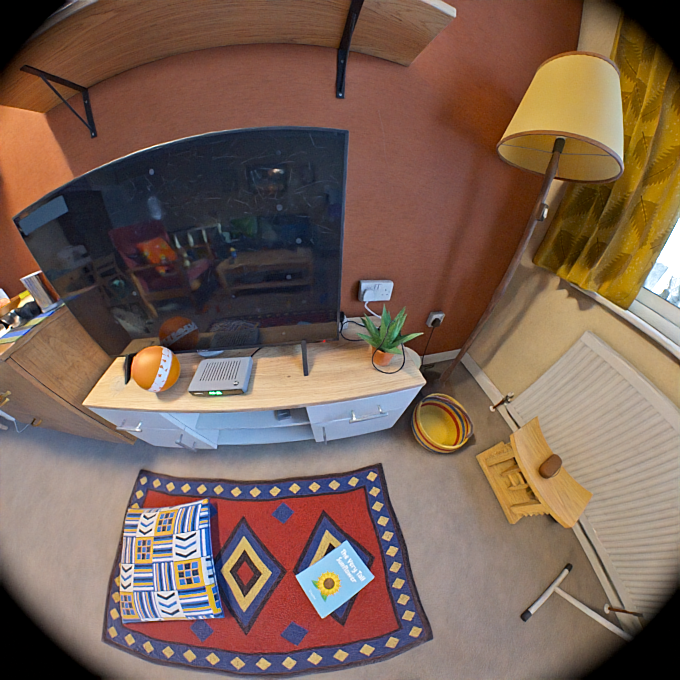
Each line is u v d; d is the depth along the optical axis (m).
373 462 0.715
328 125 0.341
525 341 0.751
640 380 0.202
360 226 0.559
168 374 0.386
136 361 0.330
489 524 0.438
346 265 0.646
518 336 0.794
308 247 0.370
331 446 0.770
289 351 0.606
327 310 0.493
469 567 0.324
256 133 0.205
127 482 0.427
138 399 0.372
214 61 0.160
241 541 0.403
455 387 1.065
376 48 0.188
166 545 0.264
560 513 0.252
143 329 0.386
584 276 0.391
